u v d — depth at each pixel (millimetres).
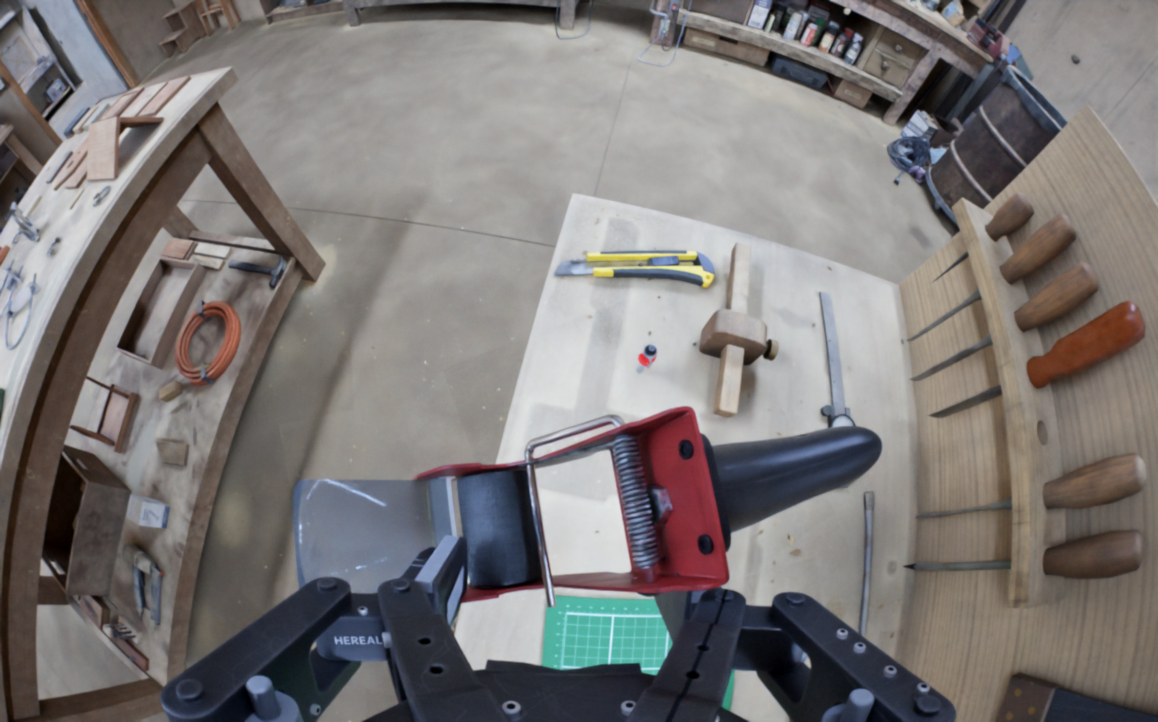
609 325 426
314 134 1729
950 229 1812
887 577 334
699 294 449
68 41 1347
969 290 344
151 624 680
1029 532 173
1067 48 908
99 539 692
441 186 1597
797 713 66
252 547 1008
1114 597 101
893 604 322
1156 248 108
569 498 358
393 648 62
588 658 300
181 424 972
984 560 248
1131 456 110
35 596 293
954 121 1867
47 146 1439
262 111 1833
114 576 726
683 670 59
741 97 2033
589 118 1824
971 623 232
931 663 255
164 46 2240
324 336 1309
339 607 77
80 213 466
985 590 233
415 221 1519
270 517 1055
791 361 425
